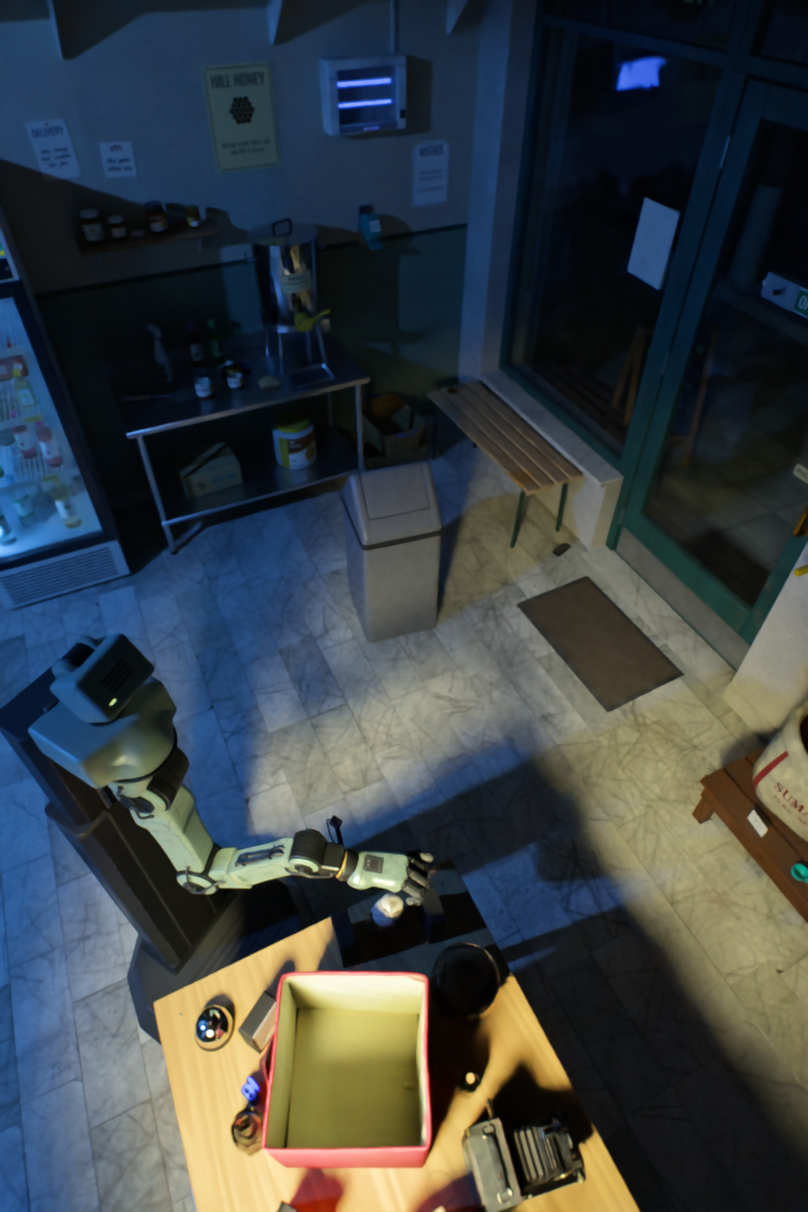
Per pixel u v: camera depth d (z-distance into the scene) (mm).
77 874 2522
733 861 2582
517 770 2840
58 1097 2053
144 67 2762
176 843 1469
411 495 2873
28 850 2581
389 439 3955
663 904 2470
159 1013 1516
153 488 3412
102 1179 1922
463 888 1715
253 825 2663
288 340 3782
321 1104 1363
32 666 3185
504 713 3034
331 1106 1364
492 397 4044
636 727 2990
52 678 1319
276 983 1561
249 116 3032
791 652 2680
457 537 3843
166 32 2722
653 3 9357
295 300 3284
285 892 2230
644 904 2470
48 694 1293
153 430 3181
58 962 2314
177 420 3217
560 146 3513
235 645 3286
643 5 9317
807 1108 2052
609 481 3460
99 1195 1898
